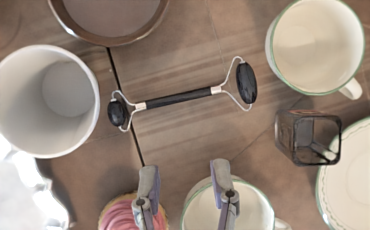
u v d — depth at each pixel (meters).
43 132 0.340
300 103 0.420
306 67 0.403
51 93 0.393
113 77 0.401
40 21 0.388
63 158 0.408
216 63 0.407
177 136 0.414
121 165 0.414
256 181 0.427
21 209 0.395
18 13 0.386
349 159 0.425
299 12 0.385
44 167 0.408
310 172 0.431
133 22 0.391
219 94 0.412
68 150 0.297
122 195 0.390
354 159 0.424
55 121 0.375
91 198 0.416
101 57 0.398
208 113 0.413
